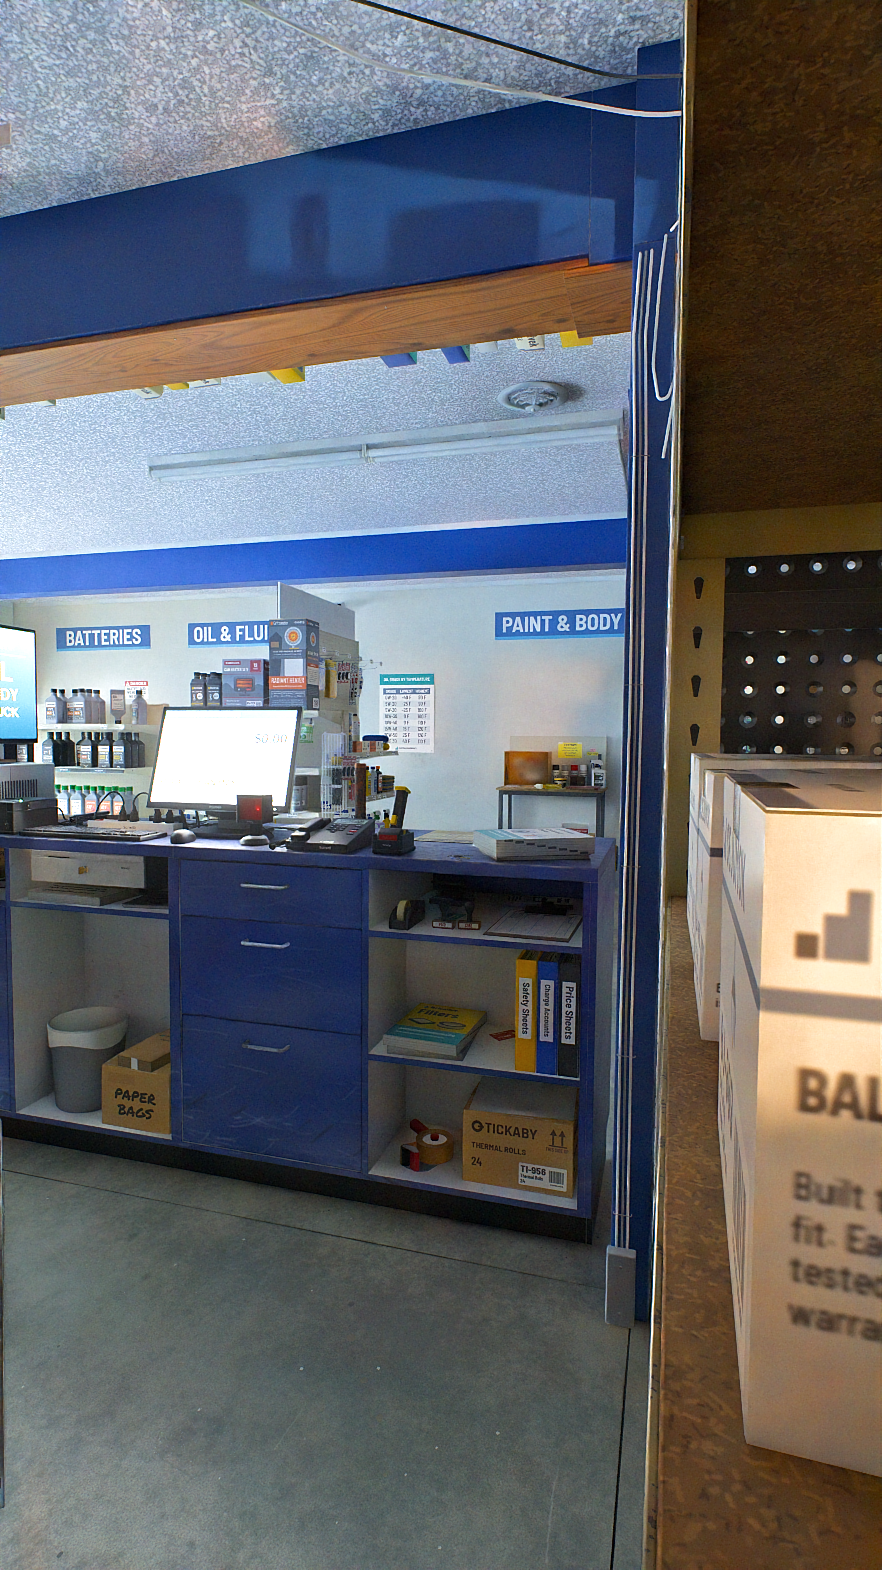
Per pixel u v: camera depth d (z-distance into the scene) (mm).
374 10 1581
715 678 617
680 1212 211
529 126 1812
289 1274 1961
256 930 2242
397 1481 1420
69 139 1932
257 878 2232
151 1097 2395
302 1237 2106
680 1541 124
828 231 269
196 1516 1353
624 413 3539
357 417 3609
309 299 1991
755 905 145
